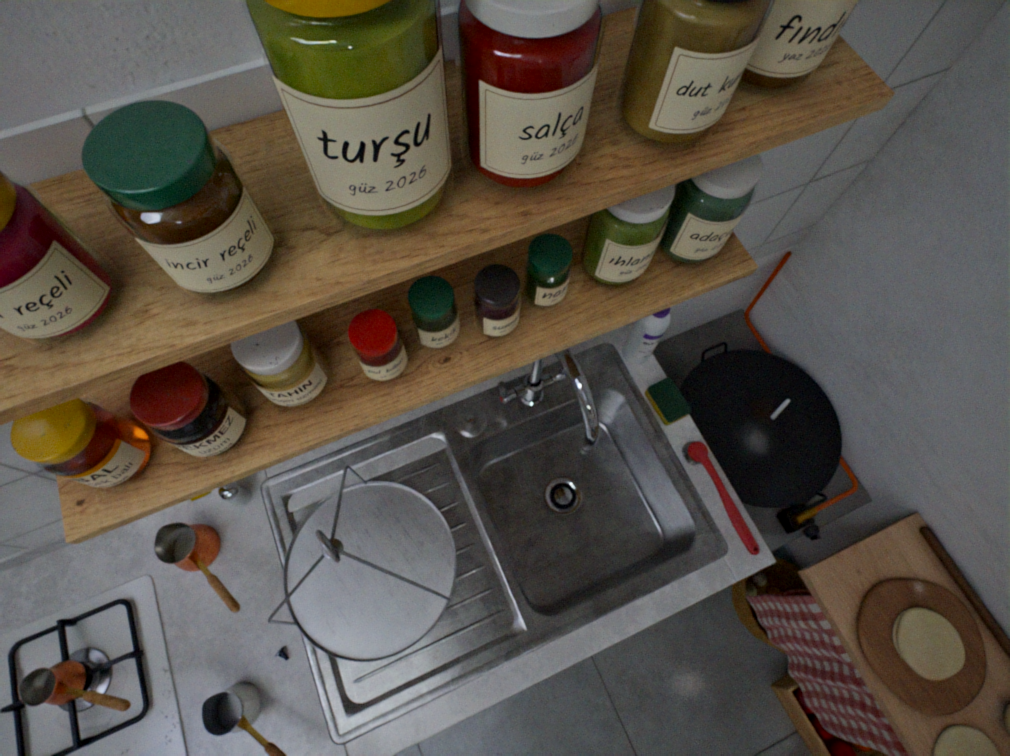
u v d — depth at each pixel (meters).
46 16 0.379
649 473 1.265
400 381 0.699
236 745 0.991
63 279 0.364
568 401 1.243
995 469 1.110
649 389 1.227
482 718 1.774
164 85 0.448
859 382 1.352
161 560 1.023
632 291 0.753
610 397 1.286
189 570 1.082
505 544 1.291
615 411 1.317
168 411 0.558
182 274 0.383
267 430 0.672
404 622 1.067
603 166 0.475
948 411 1.159
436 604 1.081
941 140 0.976
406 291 0.748
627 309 0.742
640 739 1.759
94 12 0.388
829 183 1.124
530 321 0.733
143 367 0.408
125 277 0.426
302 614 1.067
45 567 1.098
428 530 1.133
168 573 1.097
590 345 1.299
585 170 0.473
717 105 0.444
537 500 1.331
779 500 1.338
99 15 0.391
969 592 1.240
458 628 1.072
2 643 1.041
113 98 0.441
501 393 1.146
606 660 1.842
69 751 0.965
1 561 1.054
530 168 0.430
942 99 0.951
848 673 1.279
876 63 0.822
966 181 0.963
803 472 1.363
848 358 1.356
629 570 1.228
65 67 0.410
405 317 0.733
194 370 0.575
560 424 1.348
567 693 1.804
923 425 1.228
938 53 0.868
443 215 0.453
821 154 1.001
